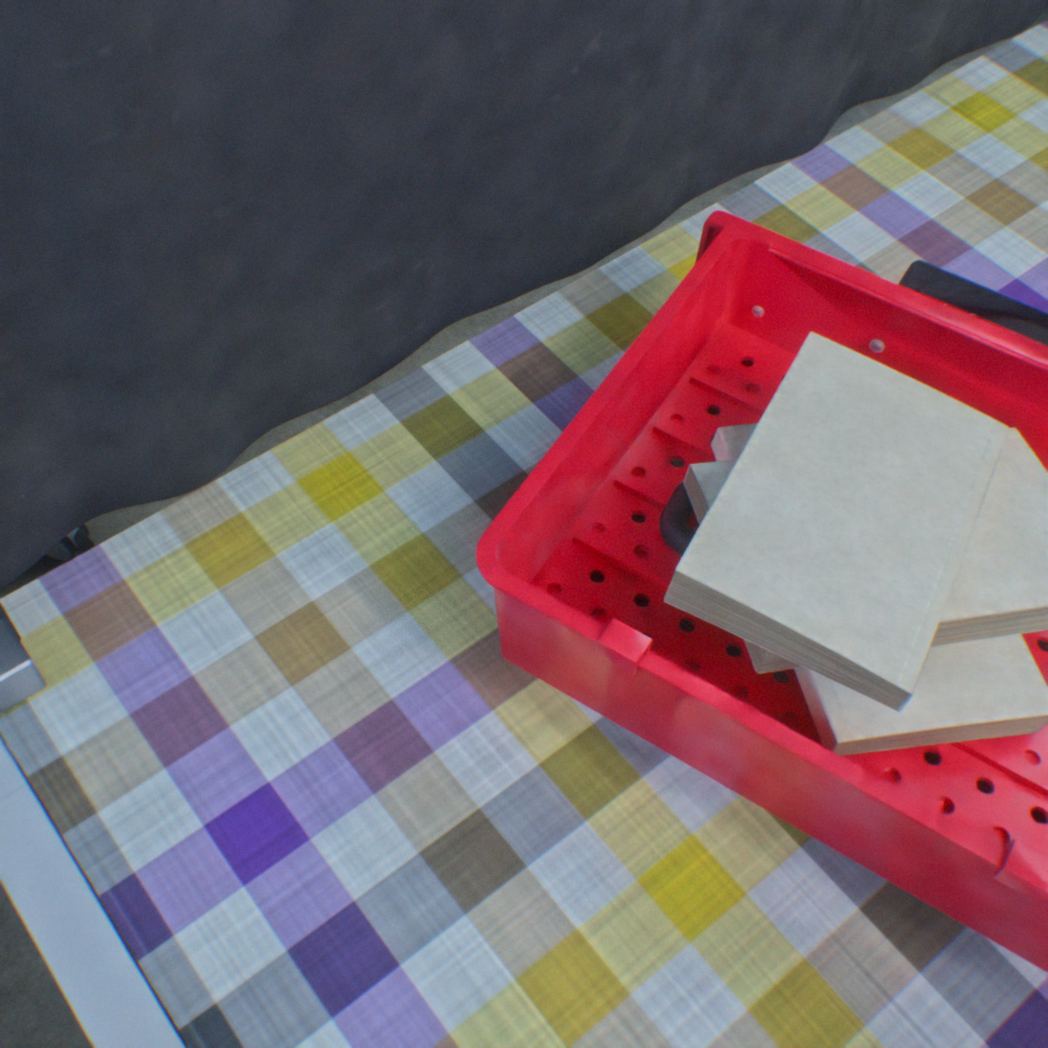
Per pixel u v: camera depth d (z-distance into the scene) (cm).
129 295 53.8
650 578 59.6
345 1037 50.0
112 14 44.5
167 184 51.4
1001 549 55.7
